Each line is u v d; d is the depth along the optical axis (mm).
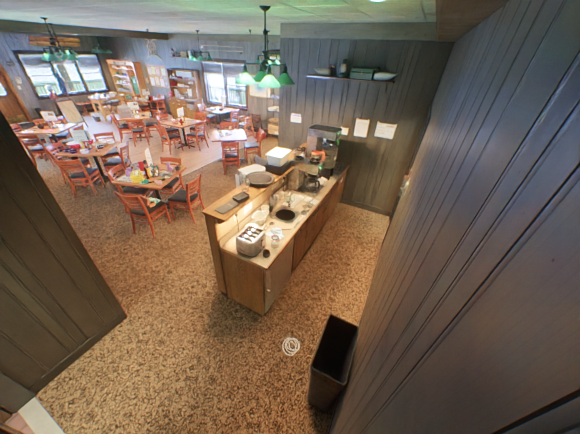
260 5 2420
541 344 209
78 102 10553
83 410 2112
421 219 1036
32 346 2058
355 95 3996
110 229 4168
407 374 532
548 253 237
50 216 1893
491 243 357
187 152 7295
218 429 2037
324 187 3815
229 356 2521
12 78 8671
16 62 8640
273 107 8133
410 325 641
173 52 9303
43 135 8145
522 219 300
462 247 464
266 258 2481
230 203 2476
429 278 615
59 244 2006
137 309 2931
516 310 255
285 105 4672
